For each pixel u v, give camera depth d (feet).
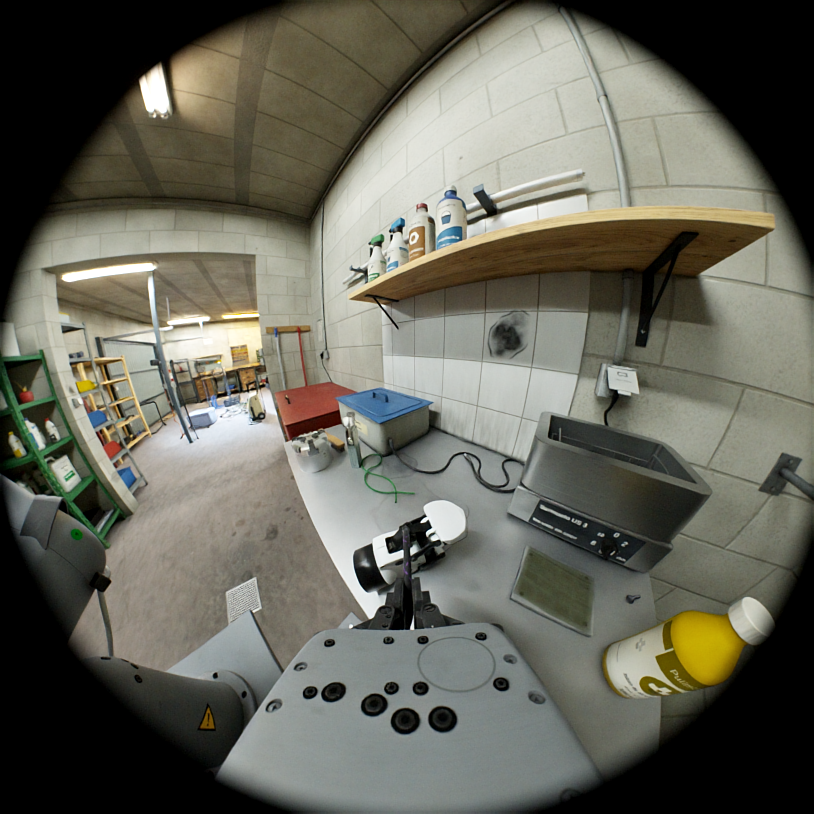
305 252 4.427
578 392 1.120
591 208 0.634
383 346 2.744
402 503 1.198
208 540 2.275
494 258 0.972
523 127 0.577
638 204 0.412
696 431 0.501
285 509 3.632
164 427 6.855
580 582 0.509
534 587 0.559
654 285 0.551
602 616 0.346
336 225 3.014
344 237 2.884
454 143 0.991
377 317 2.712
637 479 0.471
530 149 0.662
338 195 2.699
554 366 1.200
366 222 2.309
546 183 0.687
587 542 0.650
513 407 1.540
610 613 0.341
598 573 0.532
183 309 7.485
